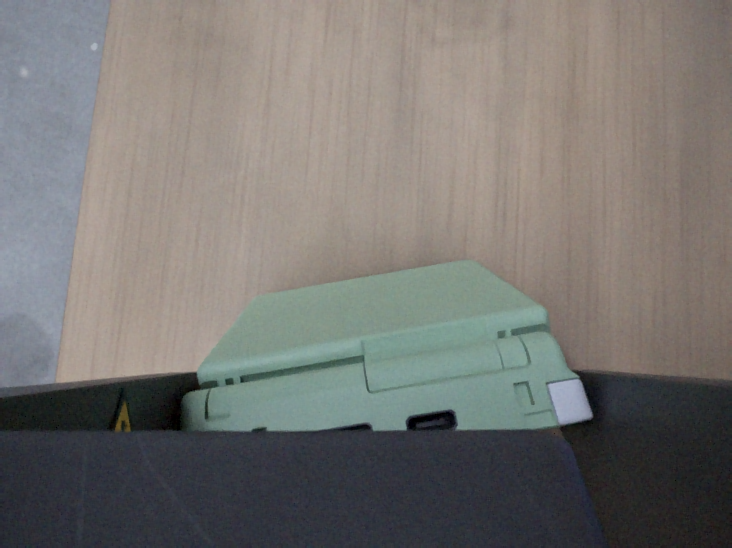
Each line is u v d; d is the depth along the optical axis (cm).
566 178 19.3
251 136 19.7
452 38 20.1
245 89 20.0
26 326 109.5
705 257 18.8
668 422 7.6
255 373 11.6
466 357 10.8
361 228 19.2
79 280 19.1
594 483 10.2
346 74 20.0
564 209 19.1
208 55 20.2
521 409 10.1
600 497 10.0
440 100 19.8
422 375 10.6
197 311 18.9
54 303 110.0
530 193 19.2
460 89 19.8
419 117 19.7
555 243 19.0
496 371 10.5
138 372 18.7
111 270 19.2
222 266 19.1
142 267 19.2
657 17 20.0
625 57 19.8
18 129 115.0
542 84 19.8
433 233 19.1
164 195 19.5
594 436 10.2
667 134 19.4
